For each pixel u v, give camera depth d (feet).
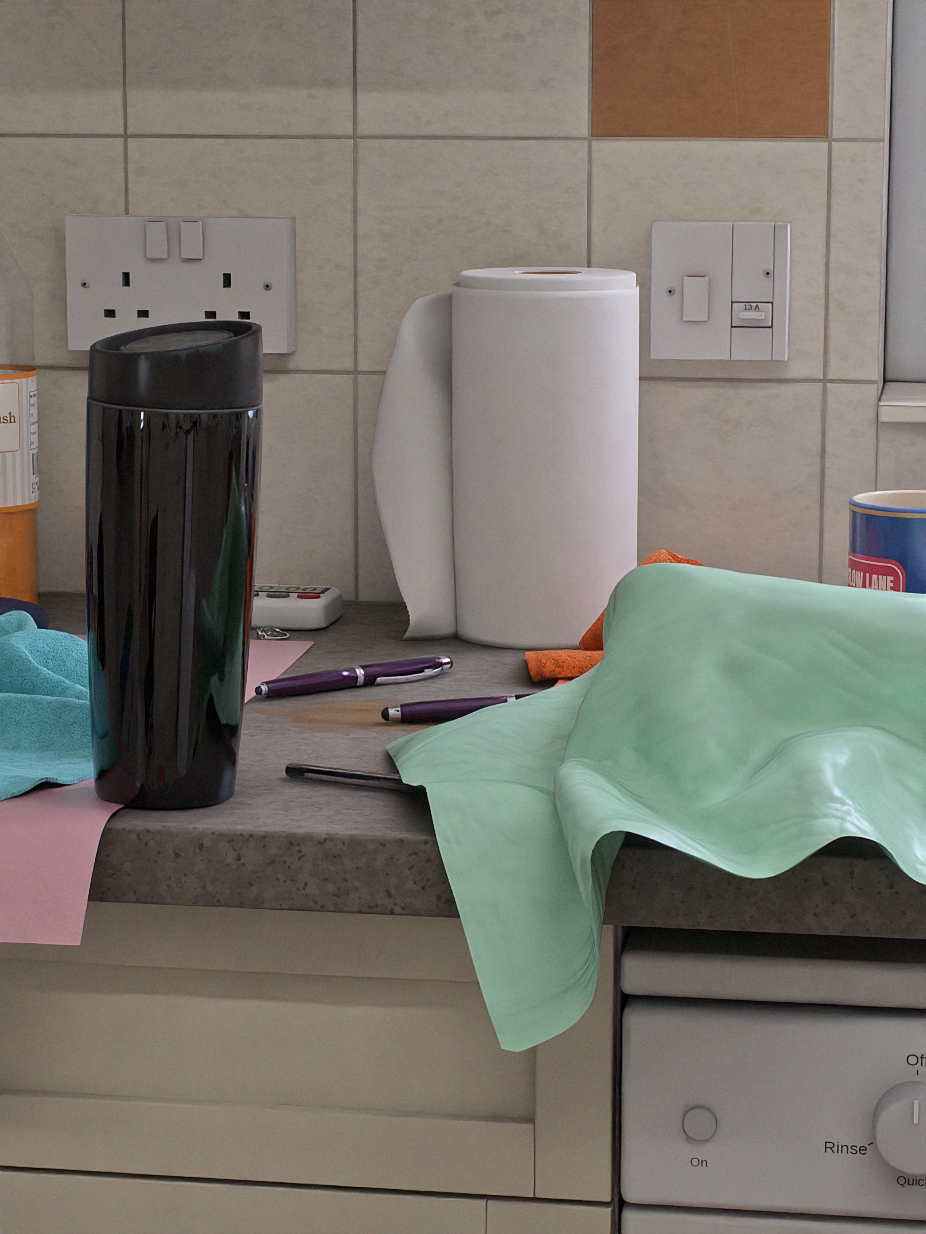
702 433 6.518
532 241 6.505
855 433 6.467
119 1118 4.936
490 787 4.720
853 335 6.432
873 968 4.699
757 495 6.522
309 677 5.708
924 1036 4.682
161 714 4.774
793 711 4.703
